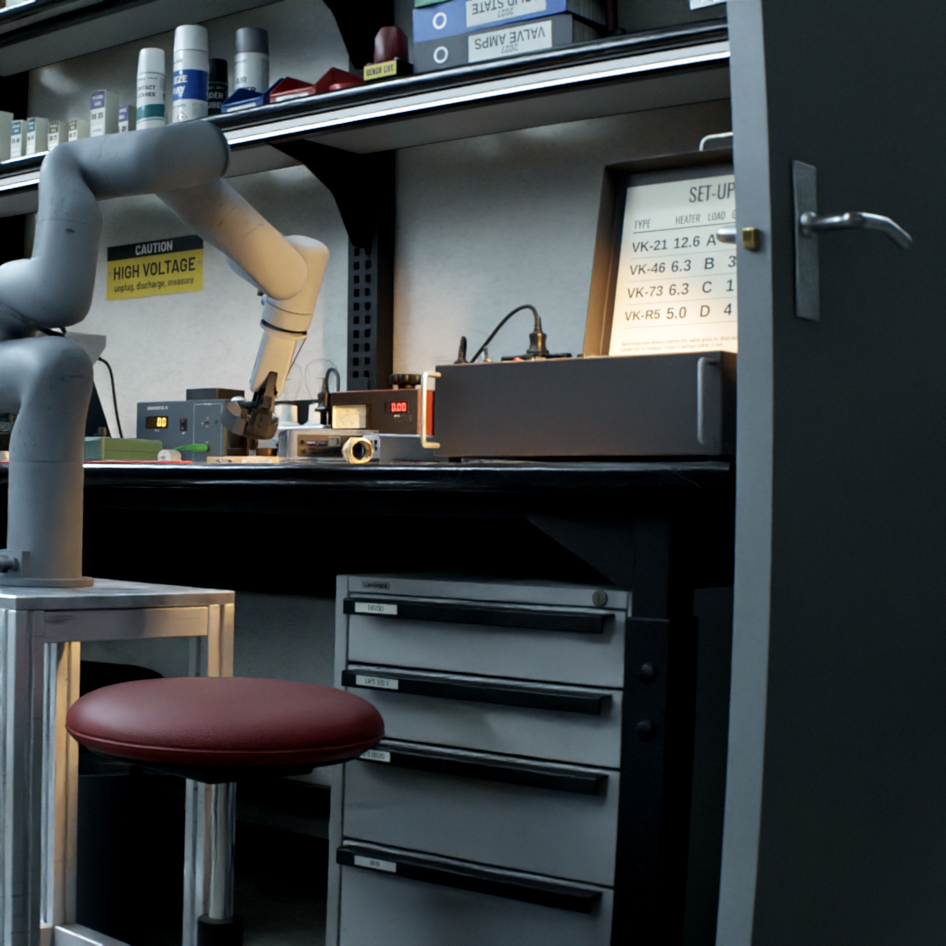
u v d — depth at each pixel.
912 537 1.584
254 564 3.002
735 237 1.500
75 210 2.021
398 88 2.465
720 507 1.848
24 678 1.788
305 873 3.057
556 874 1.918
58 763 2.216
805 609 1.439
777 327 1.410
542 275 2.720
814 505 1.450
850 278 1.502
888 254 1.558
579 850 1.896
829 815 1.476
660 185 2.247
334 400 2.546
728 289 2.124
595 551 1.824
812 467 1.448
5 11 3.248
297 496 2.167
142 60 2.965
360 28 2.940
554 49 2.255
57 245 2.016
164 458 2.451
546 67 2.277
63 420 1.991
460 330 2.843
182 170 2.069
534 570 2.421
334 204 3.066
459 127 2.691
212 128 2.128
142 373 3.443
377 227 2.912
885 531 1.544
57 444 1.989
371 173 2.925
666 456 1.801
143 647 3.413
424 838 2.069
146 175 2.030
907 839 1.591
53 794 2.213
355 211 2.921
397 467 1.948
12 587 1.953
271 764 1.573
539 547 2.550
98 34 3.359
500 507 1.928
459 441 1.976
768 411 1.406
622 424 1.799
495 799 1.991
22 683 1.787
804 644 1.438
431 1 2.459
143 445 2.519
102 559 3.311
